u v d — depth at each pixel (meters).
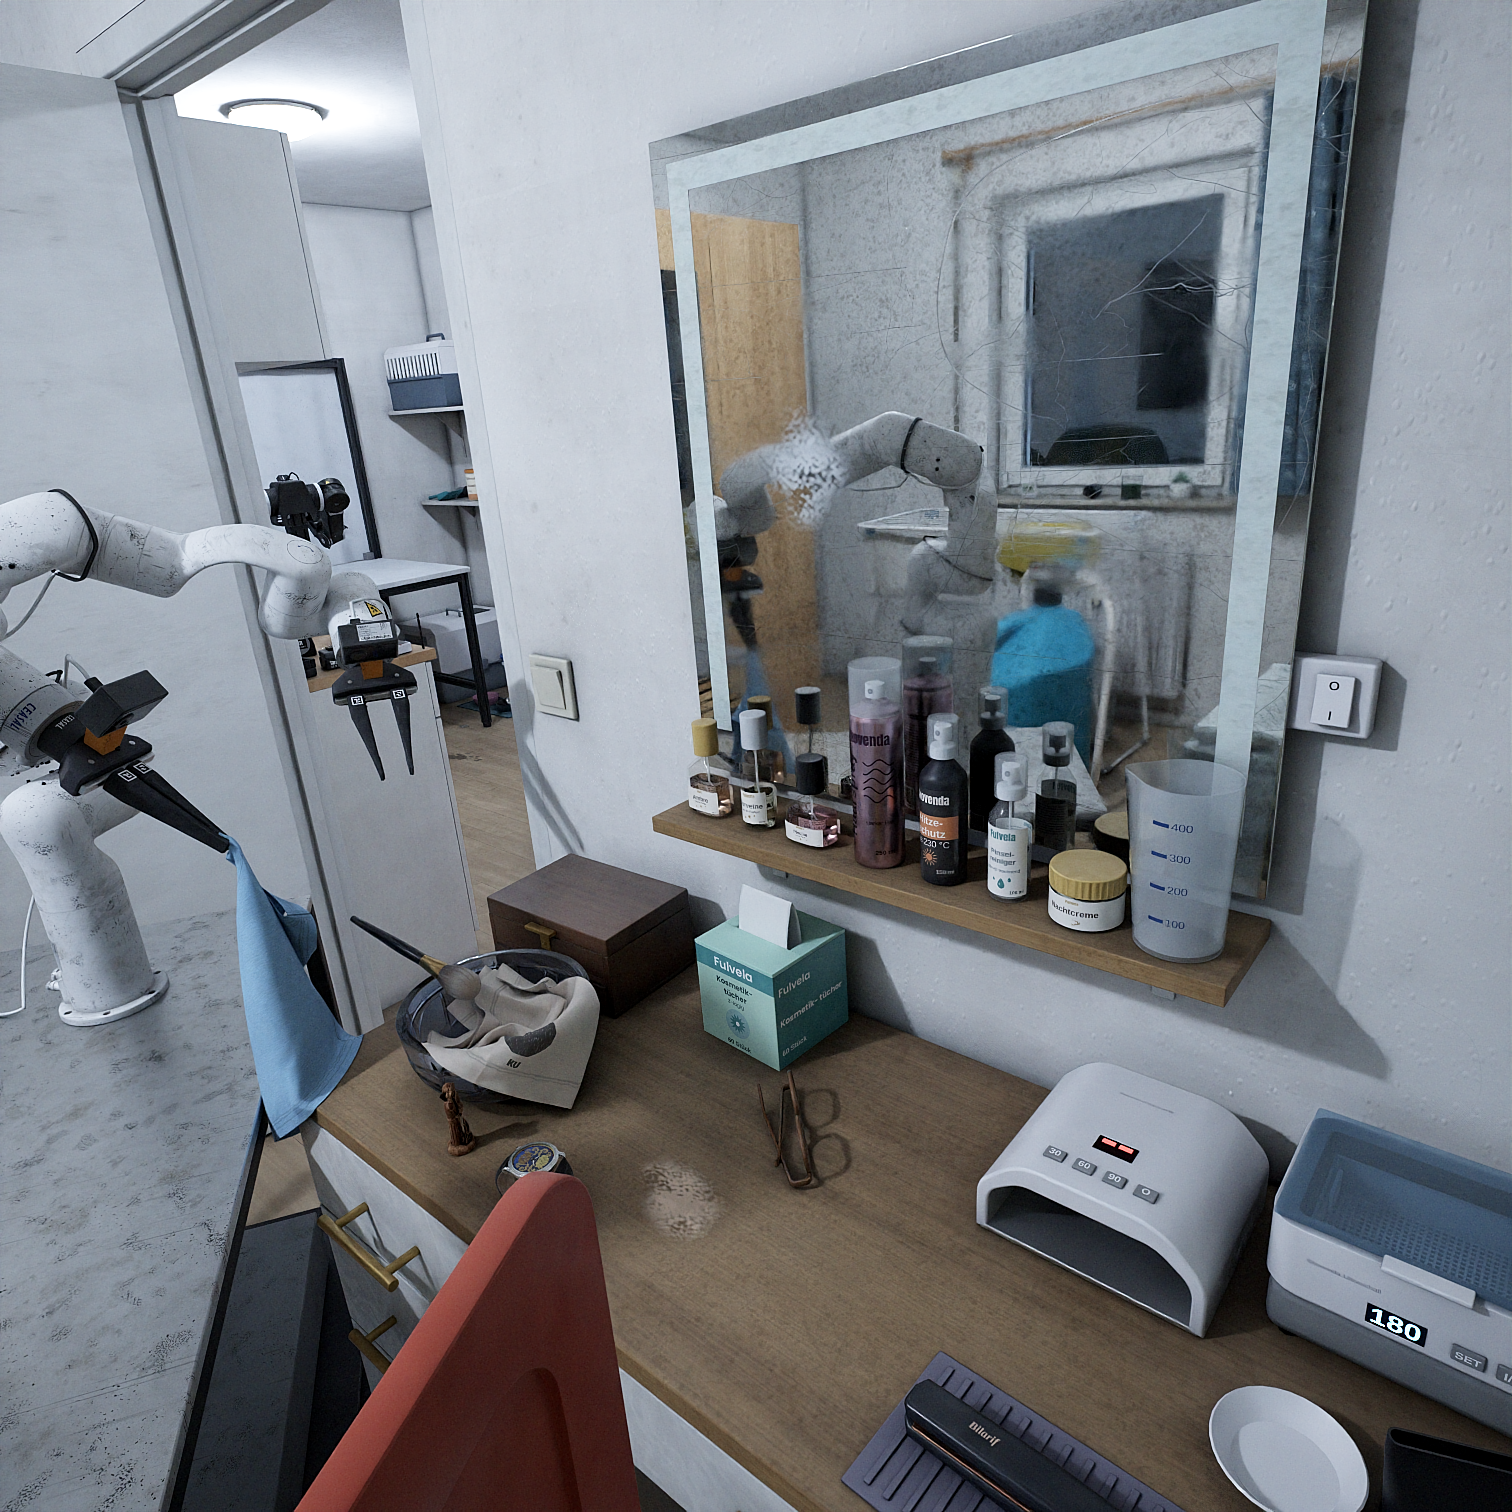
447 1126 1.008
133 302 1.710
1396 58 0.610
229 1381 1.326
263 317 2.089
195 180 1.953
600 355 1.111
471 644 4.691
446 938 2.700
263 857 2.043
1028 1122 0.877
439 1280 0.972
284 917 1.068
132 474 1.751
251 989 1.050
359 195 4.619
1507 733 0.677
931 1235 0.839
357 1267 1.129
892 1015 1.128
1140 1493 0.632
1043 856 0.939
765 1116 0.977
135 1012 1.298
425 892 2.625
